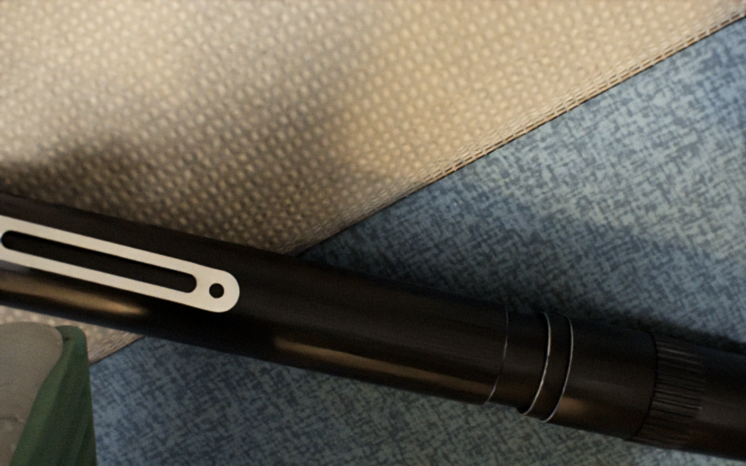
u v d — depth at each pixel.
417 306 0.197
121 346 0.214
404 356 0.196
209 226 0.205
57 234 0.188
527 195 0.205
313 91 0.196
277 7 0.191
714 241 0.207
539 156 0.202
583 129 0.200
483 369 0.198
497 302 0.203
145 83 0.196
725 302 0.211
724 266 0.209
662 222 0.206
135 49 0.194
